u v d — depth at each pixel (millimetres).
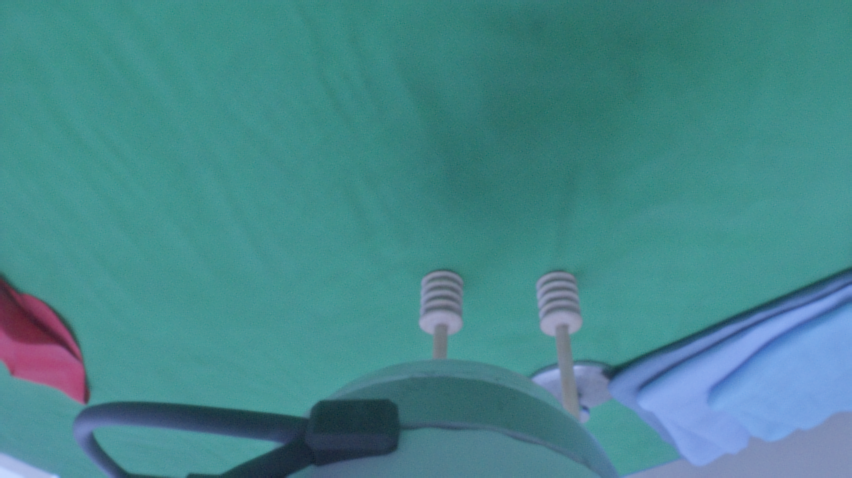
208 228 254
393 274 275
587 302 288
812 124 193
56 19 169
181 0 167
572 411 227
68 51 180
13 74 186
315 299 294
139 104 200
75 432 91
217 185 232
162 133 211
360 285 283
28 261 282
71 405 452
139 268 281
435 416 80
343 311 301
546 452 75
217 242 261
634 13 167
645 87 188
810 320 267
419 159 219
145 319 321
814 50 169
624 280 273
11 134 210
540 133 207
